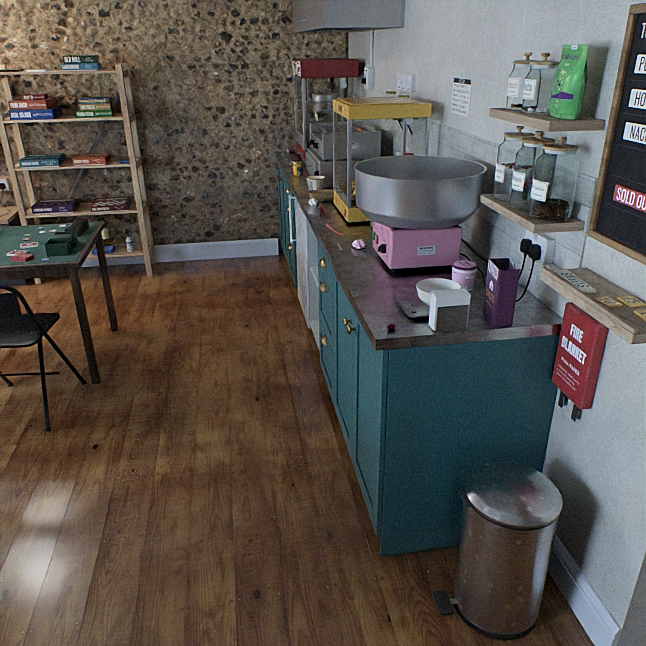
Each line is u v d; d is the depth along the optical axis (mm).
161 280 4834
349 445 2578
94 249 4882
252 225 5284
